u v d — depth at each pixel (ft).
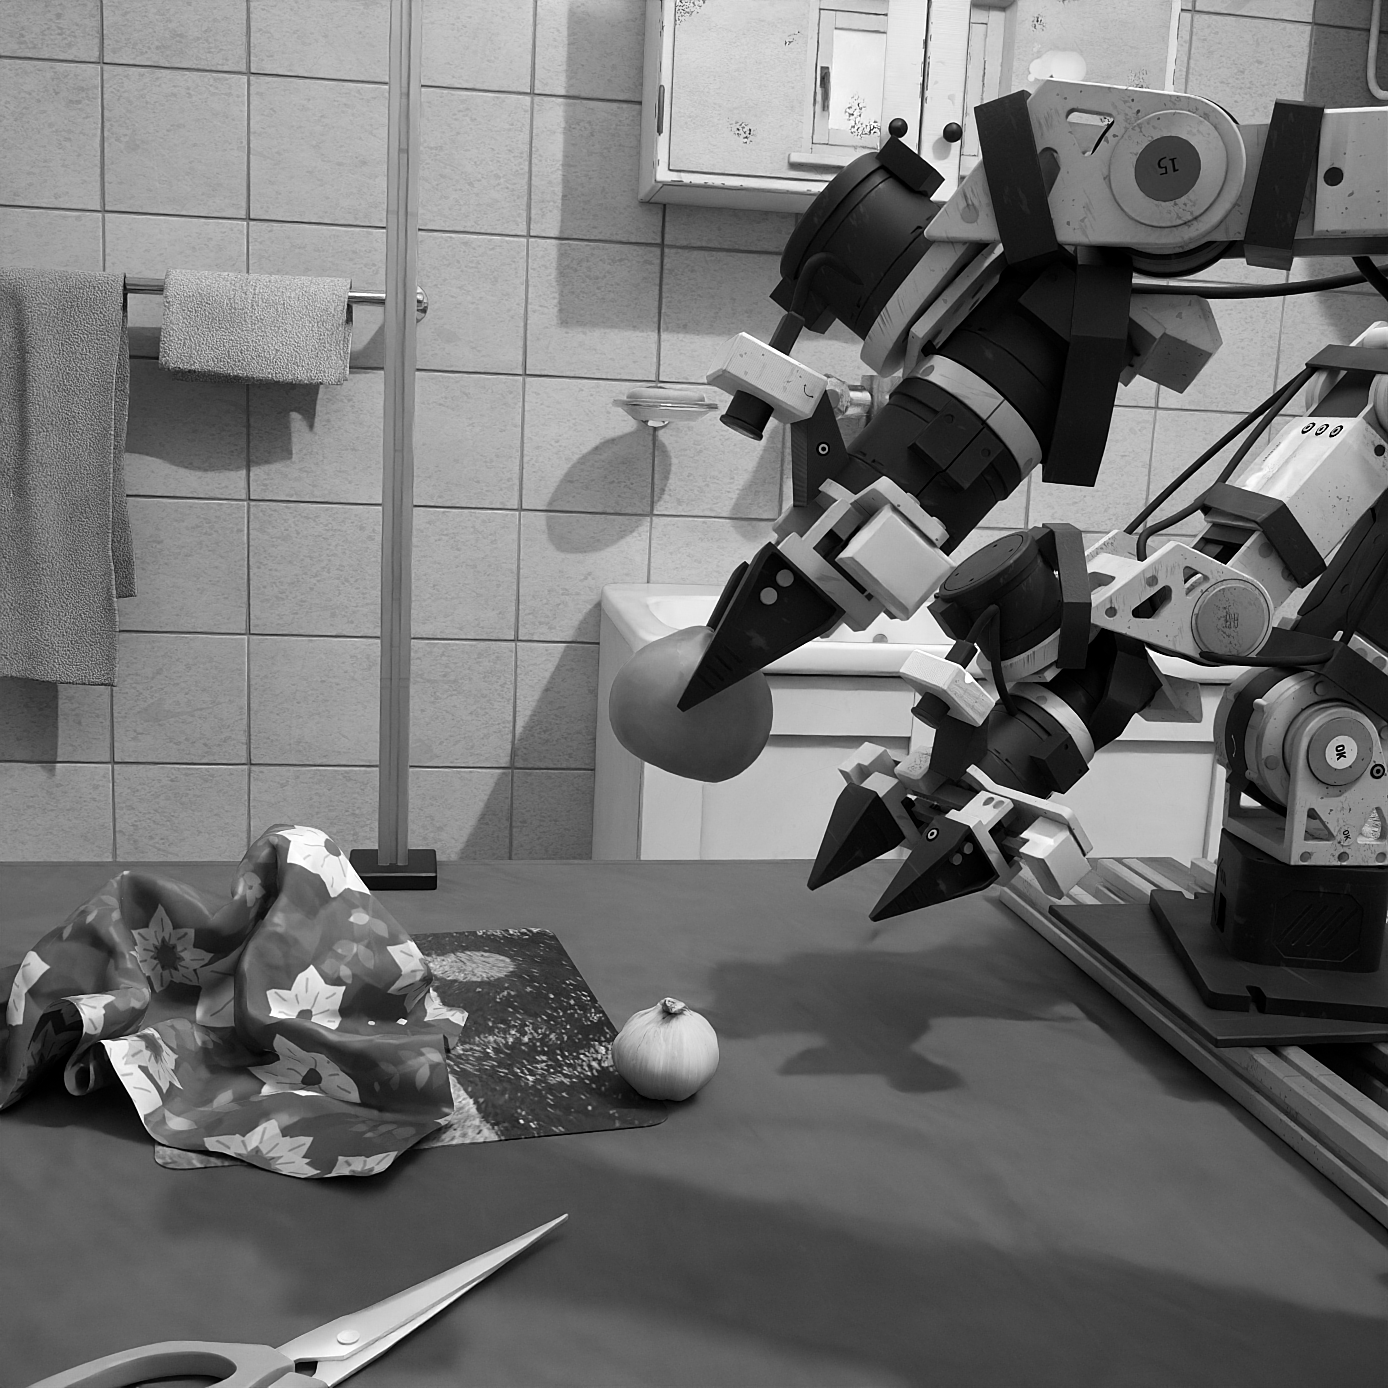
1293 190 1.581
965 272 1.737
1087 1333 1.805
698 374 5.729
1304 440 2.623
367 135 5.408
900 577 1.534
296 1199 2.027
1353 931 2.655
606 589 5.555
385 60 5.370
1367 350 2.618
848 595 1.625
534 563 5.771
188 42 5.267
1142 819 4.738
